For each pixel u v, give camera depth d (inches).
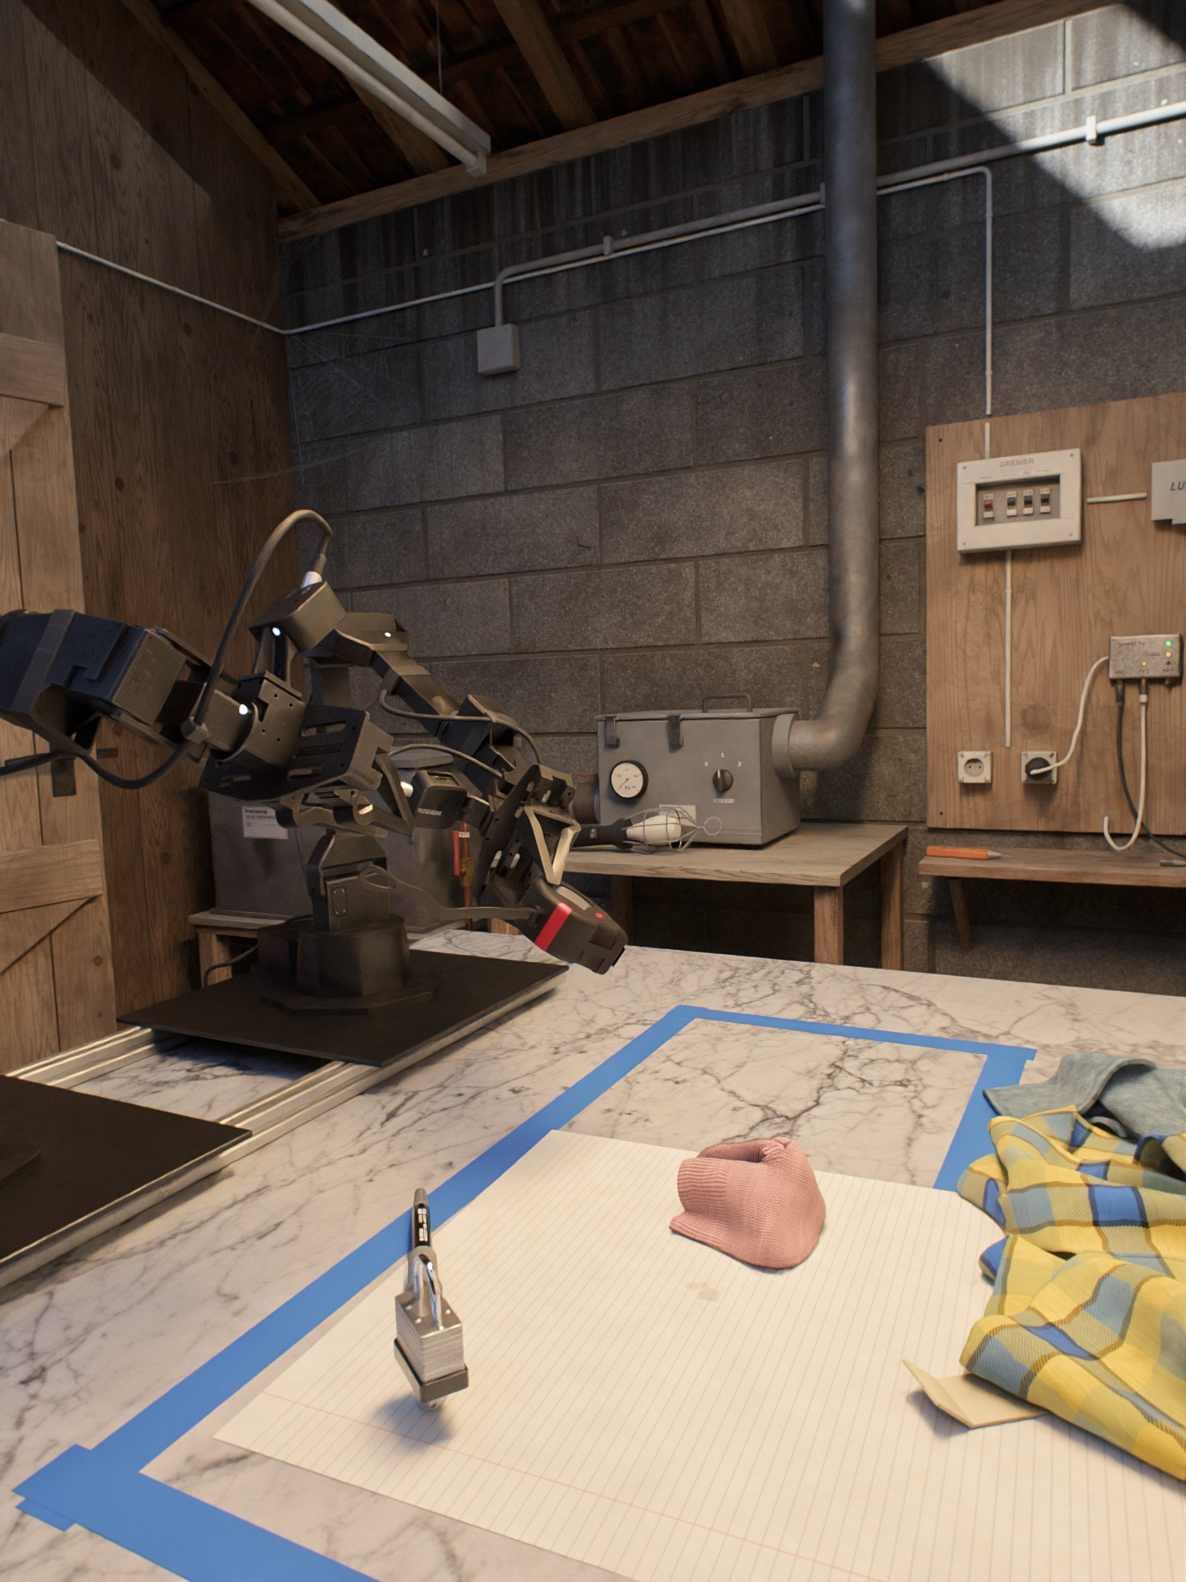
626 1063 43.72
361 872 29.80
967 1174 31.84
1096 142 78.90
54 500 79.50
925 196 84.56
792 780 85.49
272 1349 25.42
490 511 105.43
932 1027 46.88
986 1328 23.33
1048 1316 24.45
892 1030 46.67
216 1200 33.06
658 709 99.40
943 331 84.98
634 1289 27.40
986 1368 22.86
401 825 28.28
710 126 91.75
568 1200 32.25
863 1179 32.94
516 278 101.00
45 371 77.64
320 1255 29.62
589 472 100.16
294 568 116.57
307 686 118.26
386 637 47.13
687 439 95.47
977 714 85.89
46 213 89.50
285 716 25.83
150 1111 36.65
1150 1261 26.35
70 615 23.73
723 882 98.15
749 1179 29.31
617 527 99.43
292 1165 35.34
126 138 96.45
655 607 98.52
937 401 85.68
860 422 83.48
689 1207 30.55
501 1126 37.90
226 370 107.40
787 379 90.92
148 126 98.63
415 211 106.12
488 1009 47.23
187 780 103.74
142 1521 20.23
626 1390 23.50
